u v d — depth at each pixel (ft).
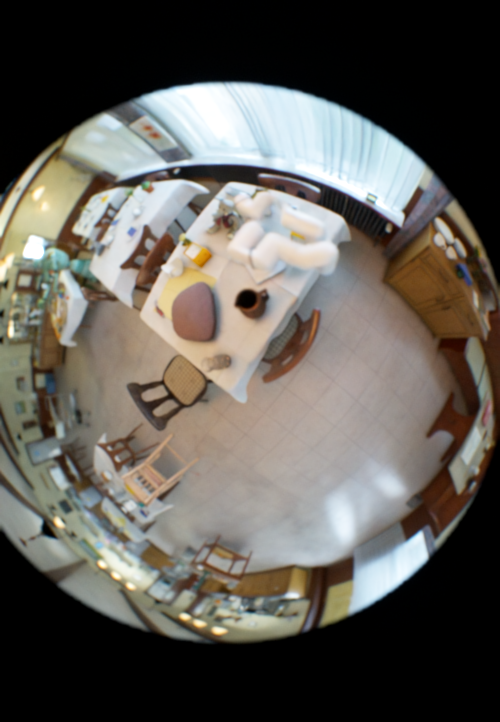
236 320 2.964
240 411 5.726
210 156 3.134
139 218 3.710
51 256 3.961
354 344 4.261
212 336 2.953
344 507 4.439
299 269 2.488
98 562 5.063
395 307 3.553
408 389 3.551
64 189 3.678
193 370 4.400
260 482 5.693
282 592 3.024
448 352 2.372
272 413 5.346
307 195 2.195
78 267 6.034
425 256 1.376
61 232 6.704
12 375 8.089
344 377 4.455
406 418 3.575
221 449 6.136
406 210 1.315
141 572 6.937
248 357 2.950
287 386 5.113
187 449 6.729
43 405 12.503
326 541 4.647
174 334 3.446
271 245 1.608
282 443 5.295
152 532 9.987
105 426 9.206
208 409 6.154
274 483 5.494
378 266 3.581
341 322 4.351
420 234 1.342
